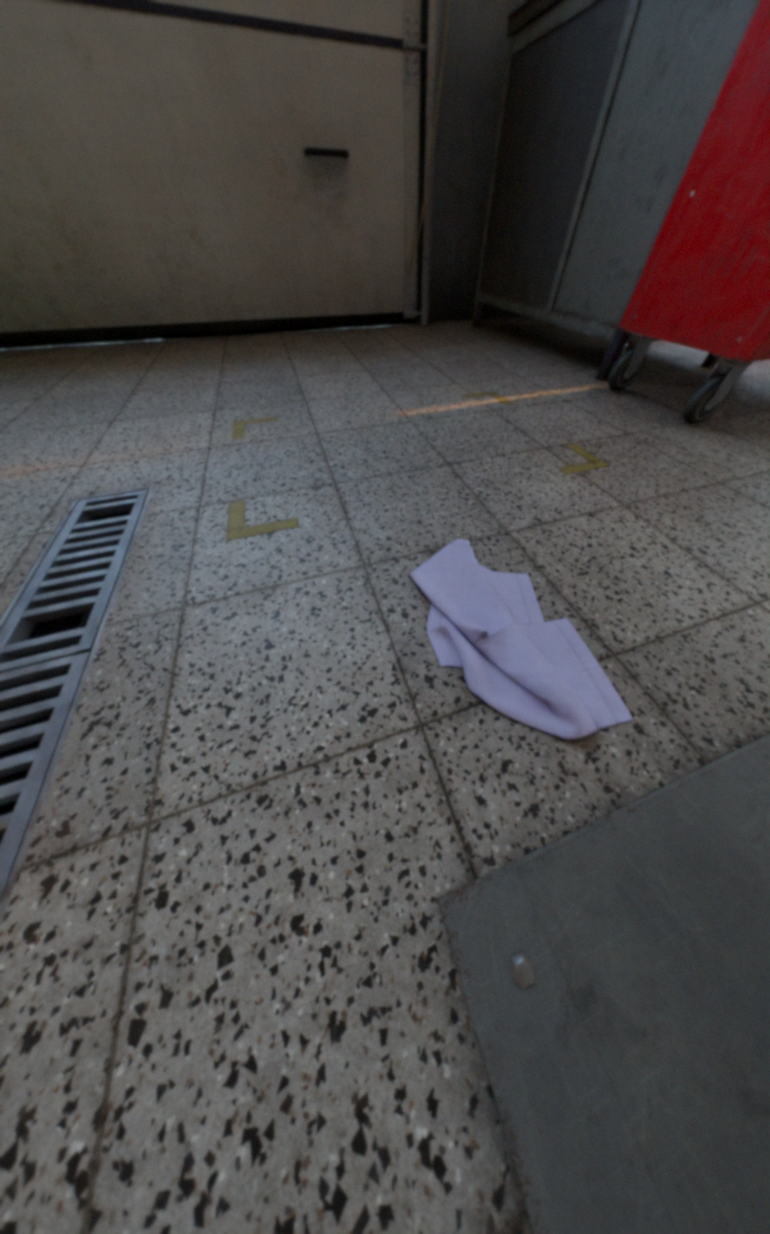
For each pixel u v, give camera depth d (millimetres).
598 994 218
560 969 226
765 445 804
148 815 290
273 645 409
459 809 294
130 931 242
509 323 1847
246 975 228
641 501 633
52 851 273
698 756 325
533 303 1344
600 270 1046
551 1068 198
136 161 1134
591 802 299
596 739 336
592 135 961
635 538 556
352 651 404
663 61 772
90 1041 209
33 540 543
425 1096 197
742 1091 192
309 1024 214
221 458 740
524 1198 171
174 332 1501
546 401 1003
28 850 273
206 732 338
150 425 862
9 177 1081
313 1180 179
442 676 382
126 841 277
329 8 1037
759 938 235
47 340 1391
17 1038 210
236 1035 211
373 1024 214
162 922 245
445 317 1860
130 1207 174
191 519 585
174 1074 201
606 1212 168
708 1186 172
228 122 1134
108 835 280
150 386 1073
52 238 1200
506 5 1162
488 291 1591
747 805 293
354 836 281
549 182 1131
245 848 275
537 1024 210
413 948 237
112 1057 205
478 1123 191
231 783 307
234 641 412
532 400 1008
